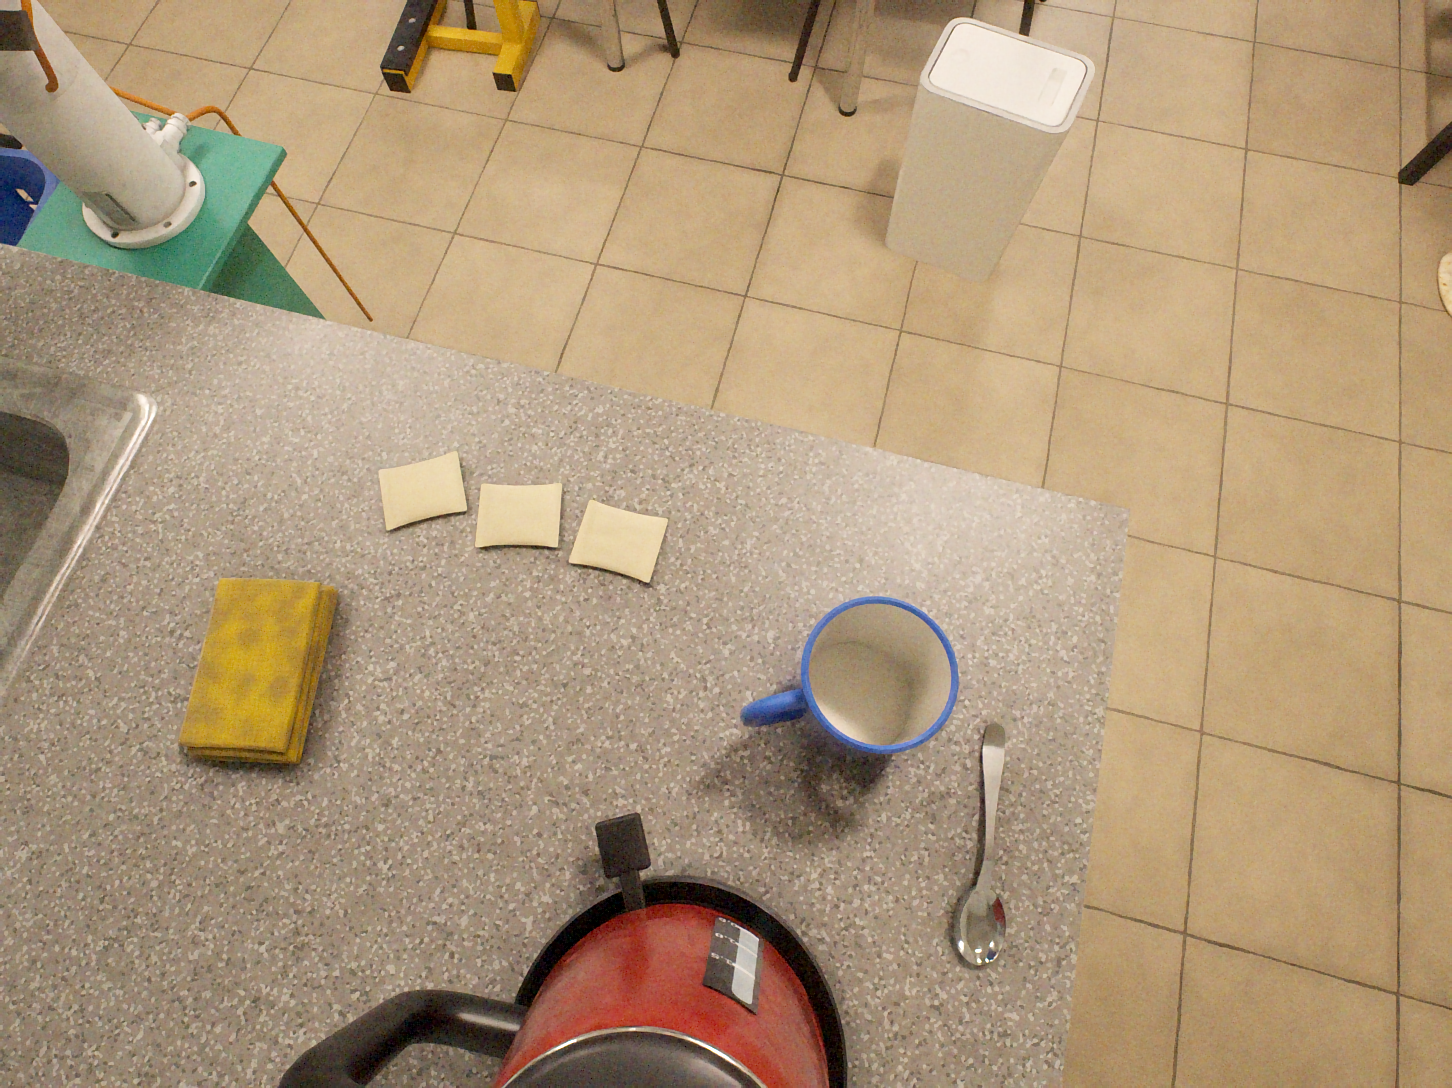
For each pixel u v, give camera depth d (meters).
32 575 0.518
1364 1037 1.211
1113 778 1.337
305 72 1.871
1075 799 0.465
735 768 0.474
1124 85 1.815
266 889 0.457
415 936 0.448
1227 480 1.504
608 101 1.825
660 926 0.368
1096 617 0.499
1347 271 1.647
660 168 1.761
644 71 1.852
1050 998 0.433
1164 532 1.474
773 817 0.465
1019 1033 0.428
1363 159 1.737
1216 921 1.265
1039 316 1.625
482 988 0.439
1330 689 1.378
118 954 0.447
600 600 0.508
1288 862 1.291
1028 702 0.483
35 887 0.459
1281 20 1.869
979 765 0.472
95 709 0.491
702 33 1.887
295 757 0.465
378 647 0.501
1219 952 1.251
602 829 0.426
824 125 1.792
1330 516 1.478
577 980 0.315
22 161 1.491
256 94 1.852
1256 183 1.721
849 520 0.523
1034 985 0.435
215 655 0.477
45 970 0.445
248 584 0.490
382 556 0.520
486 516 0.523
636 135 1.792
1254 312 1.619
